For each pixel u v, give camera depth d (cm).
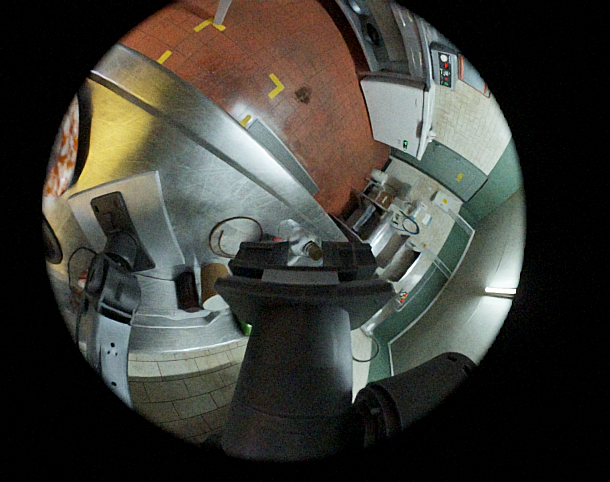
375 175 219.9
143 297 17.5
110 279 6.2
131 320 6.9
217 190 23.2
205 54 35.5
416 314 124.3
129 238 13.4
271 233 39.0
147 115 9.1
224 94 62.8
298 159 130.2
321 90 90.2
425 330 80.6
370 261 7.2
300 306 5.7
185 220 22.6
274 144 107.6
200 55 34.4
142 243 17.0
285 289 6.1
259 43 43.4
